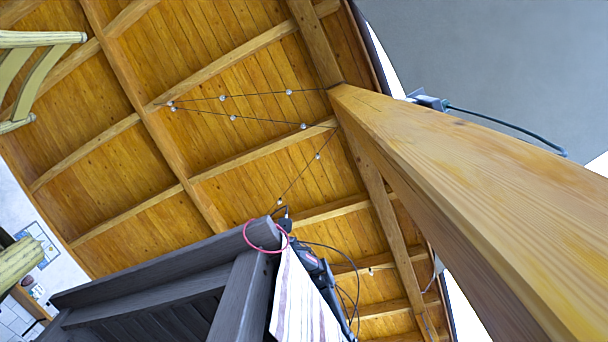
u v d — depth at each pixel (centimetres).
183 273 57.6
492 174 23.2
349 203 230.8
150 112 219.8
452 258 26.0
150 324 66.6
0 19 168.8
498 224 17.9
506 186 20.9
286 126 222.0
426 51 180.2
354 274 262.7
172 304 51.5
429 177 28.0
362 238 261.2
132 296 59.4
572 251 12.7
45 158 228.1
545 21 172.7
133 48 209.7
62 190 241.3
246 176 249.3
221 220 270.9
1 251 19.5
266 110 218.4
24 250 20.7
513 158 23.7
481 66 184.2
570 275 11.6
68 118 221.4
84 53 194.4
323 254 277.8
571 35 176.5
